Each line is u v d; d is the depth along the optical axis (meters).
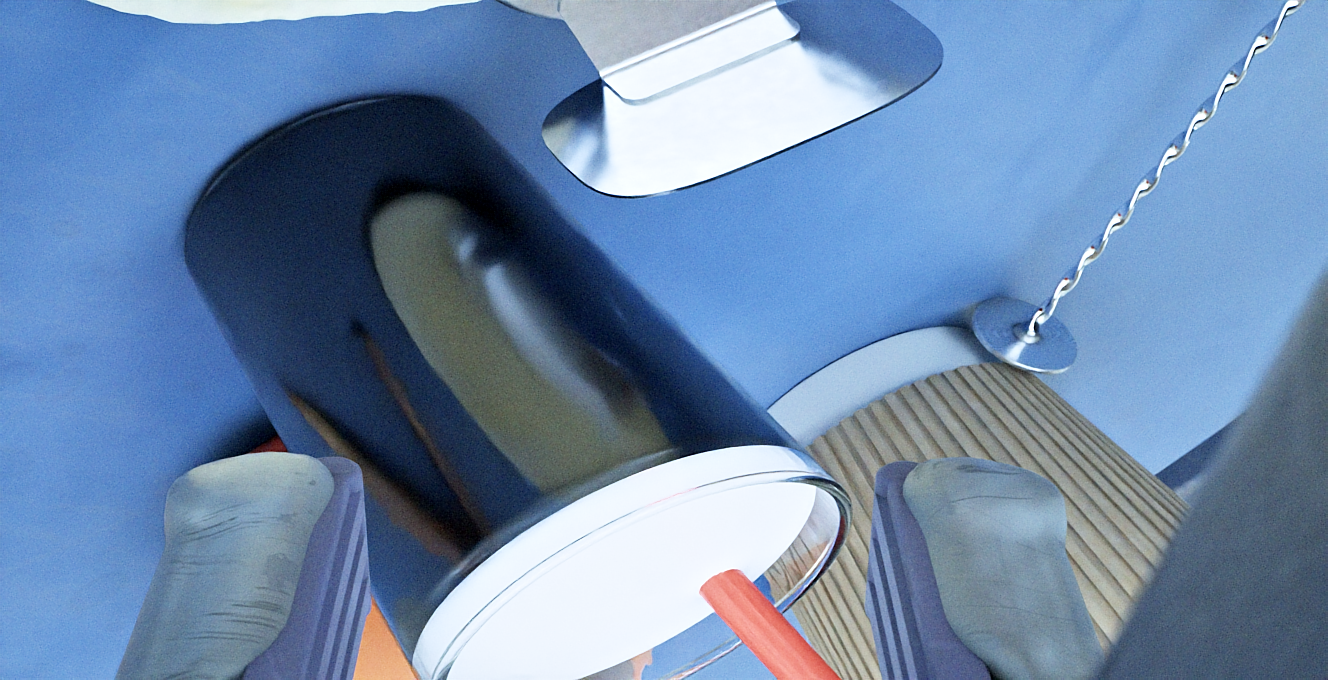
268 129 0.399
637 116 0.386
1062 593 0.174
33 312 0.410
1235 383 0.715
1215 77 0.544
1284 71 0.558
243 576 0.170
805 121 0.378
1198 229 0.609
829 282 0.539
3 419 0.432
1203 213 0.603
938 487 0.183
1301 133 0.591
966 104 0.501
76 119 0.374
